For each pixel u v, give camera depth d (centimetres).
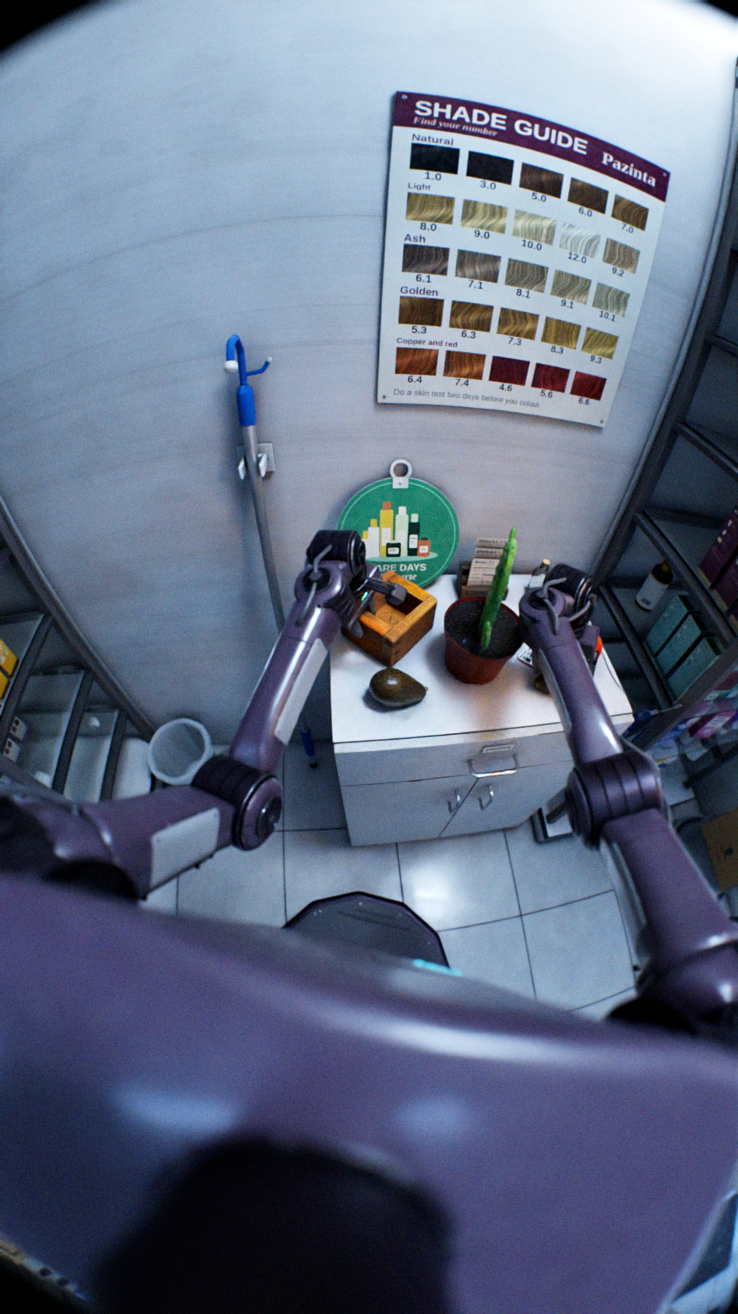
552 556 96.0
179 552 81.8
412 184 31.5
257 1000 7.4
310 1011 7.4
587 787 35.0
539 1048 6.9
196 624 100.7
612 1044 6.9
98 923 8.0
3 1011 5.3
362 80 15.4
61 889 8.7
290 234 36.8
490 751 74.0
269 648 112.3
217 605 96.5
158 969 7.5
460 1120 5.7
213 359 51.2
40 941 7.0
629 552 94.8
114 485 65.3
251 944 10.1
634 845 27.5
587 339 52.6
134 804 26.9
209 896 120.6
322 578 50.3
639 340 51.9
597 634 63.0
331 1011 7.5
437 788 88.1
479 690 76.1
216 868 127.1
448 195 33.1
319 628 49.3
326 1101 5.9
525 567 98.3
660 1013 12.3
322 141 24.4
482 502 81.9
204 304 43.3
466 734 70.7
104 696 118.9
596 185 28.6
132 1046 6.0
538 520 86.7
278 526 81.1
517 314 49.7
